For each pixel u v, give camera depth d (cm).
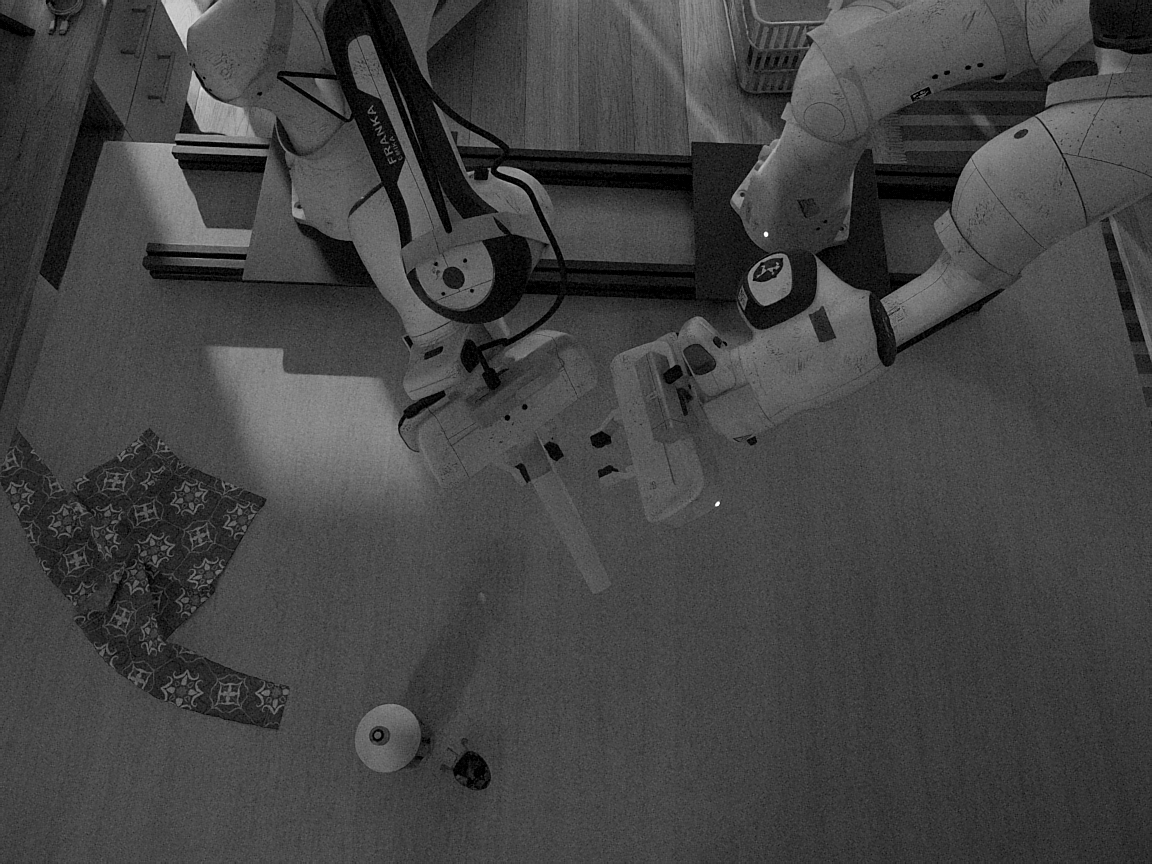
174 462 114.6
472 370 75.5
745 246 128.5
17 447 117.3
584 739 105.2
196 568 111.3
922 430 122.7
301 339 125.4
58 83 173.4
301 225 127.6
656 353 82.4
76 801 101.0
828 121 94.7
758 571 114.0
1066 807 103.8
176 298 127.5
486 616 110.7
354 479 117.3
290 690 106.4
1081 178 70.7
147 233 131.8
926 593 113.5
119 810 100.7
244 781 102.3
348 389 122.6
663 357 83.0
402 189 63.9
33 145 167.2
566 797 102.6
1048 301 131.7
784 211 121.0
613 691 107.5
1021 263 78.1
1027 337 129.1
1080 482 120.3
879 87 92.1
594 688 107.6
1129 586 114.7
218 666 107.1
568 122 233.2
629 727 105.9
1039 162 71.6
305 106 101.8
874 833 102.1
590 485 118.0
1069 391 125.8
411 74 60.9
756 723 106.5
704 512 83.8
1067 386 126.1
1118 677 110.0
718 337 83.2
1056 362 127.6
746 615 111.7
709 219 130.2
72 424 119.3
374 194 72.8
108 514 113.5
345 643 108.8
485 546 114.2
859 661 109.8
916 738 106.4
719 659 109.4
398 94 60.4
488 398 76.2
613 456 119.7
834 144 108.1
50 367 122.5
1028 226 73.8
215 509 114.9
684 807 102.6
